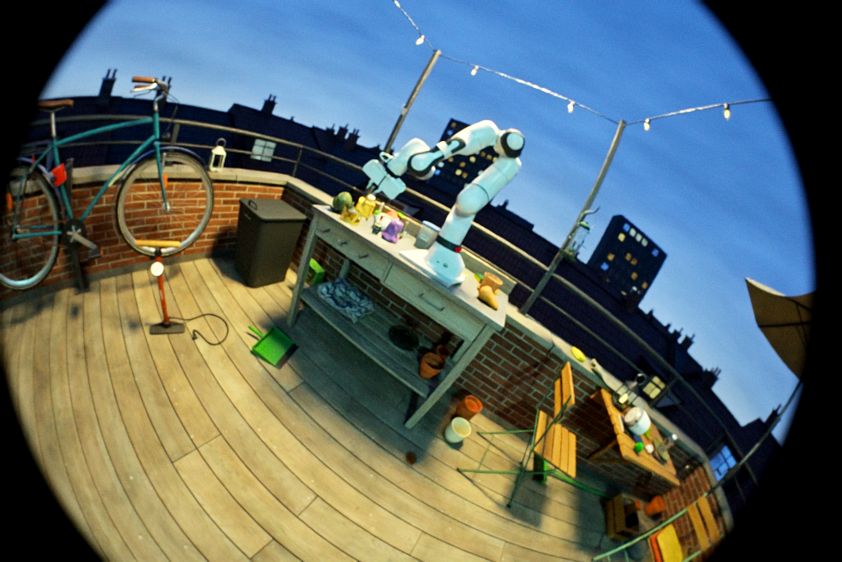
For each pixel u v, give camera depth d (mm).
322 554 483
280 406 1026
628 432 746
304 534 535
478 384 1558
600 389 1122
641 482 959
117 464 269
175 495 374
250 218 1455
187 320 1094
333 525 621
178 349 914
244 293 1580
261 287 1739
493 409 1540
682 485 633
